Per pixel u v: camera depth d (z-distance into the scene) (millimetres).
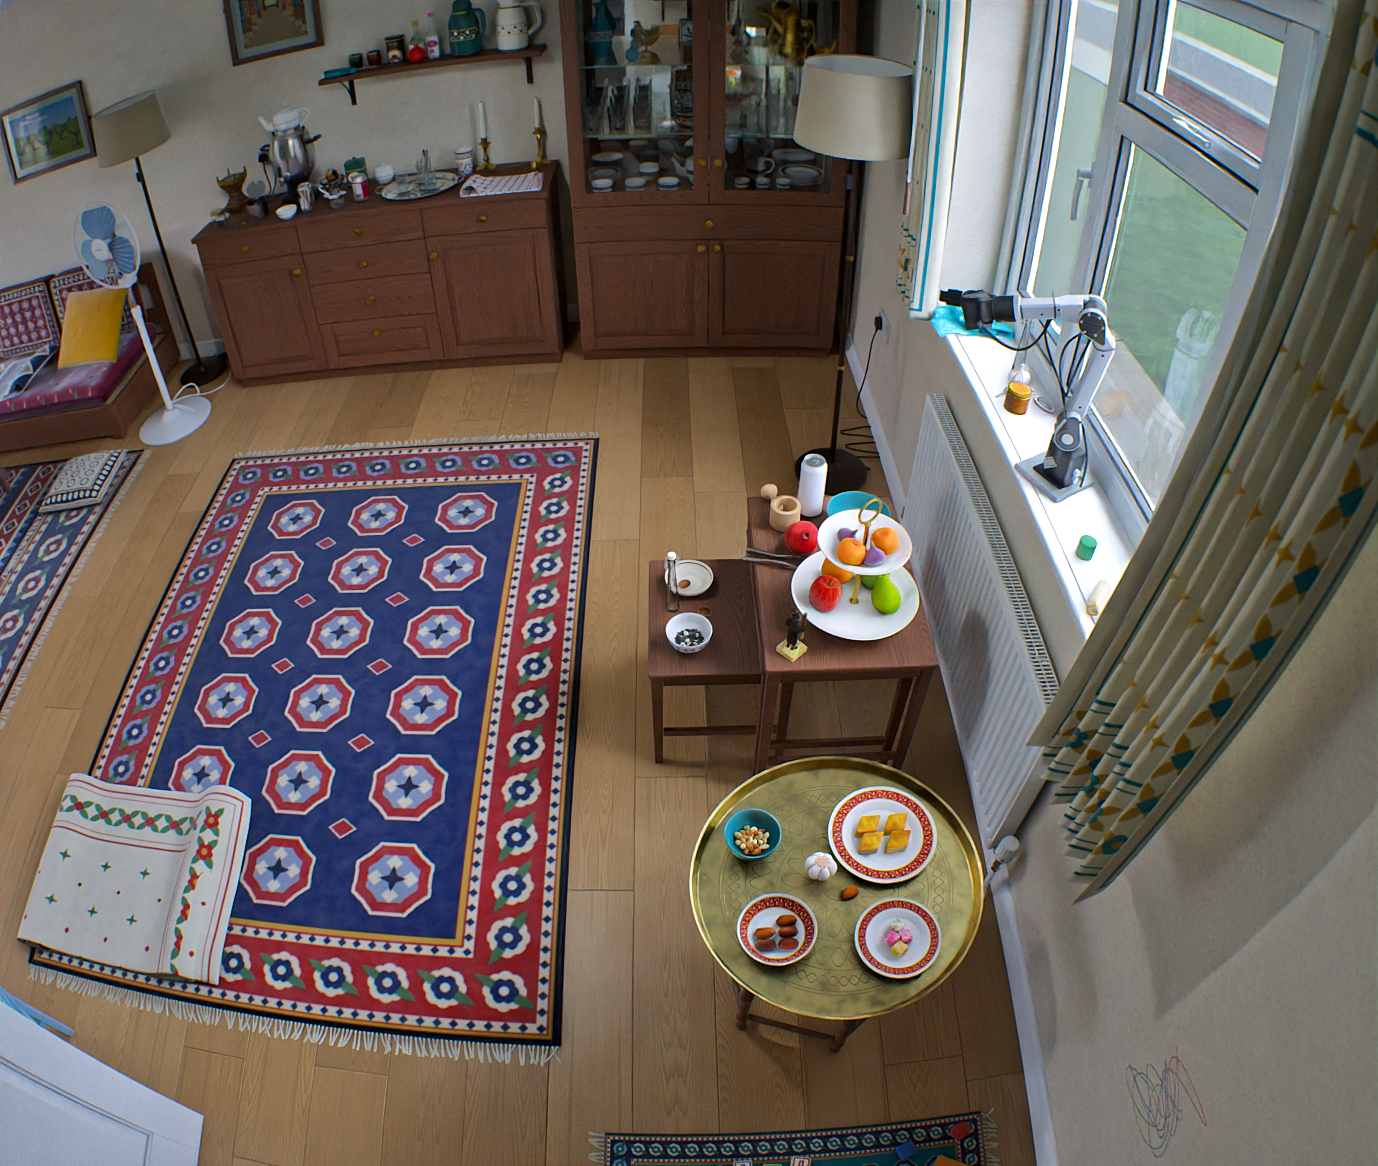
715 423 3501
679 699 2543
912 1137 1629
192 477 3363
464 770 2360
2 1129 911
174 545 3058
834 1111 1696
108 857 2085
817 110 2177
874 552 1871
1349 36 534
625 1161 1618
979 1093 1696
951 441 2312
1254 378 817
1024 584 1957
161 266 3731
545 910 2067
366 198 3282
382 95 3253
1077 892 1600
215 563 2965
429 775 2347
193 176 3409
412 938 2000
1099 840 1205
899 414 3064
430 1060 1783
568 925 2049
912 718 2097
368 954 1962
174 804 2226
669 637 2158
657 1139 1656
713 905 1613
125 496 3296
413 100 3287
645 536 3033
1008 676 1893
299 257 3348
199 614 2783
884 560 1883
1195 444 941
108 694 2534
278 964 1921
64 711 2474
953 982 1906
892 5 2553
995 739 1961
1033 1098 1640
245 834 2165
